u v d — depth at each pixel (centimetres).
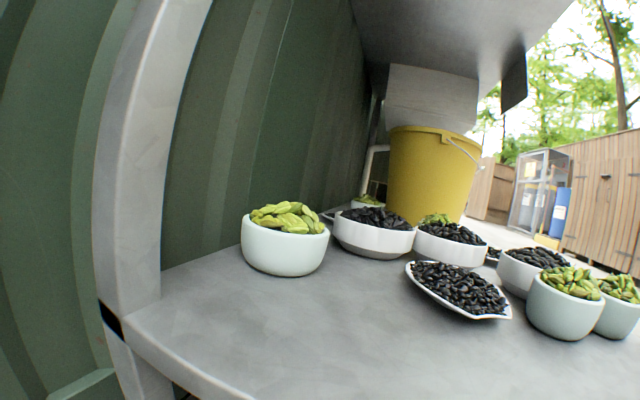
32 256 8.8
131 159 10.1
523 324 16.4
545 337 13.7
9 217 7.1
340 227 33.1
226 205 29.3
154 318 11.4
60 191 10.8
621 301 10.4
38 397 6.1
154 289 12.8
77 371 11.0
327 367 11.2
